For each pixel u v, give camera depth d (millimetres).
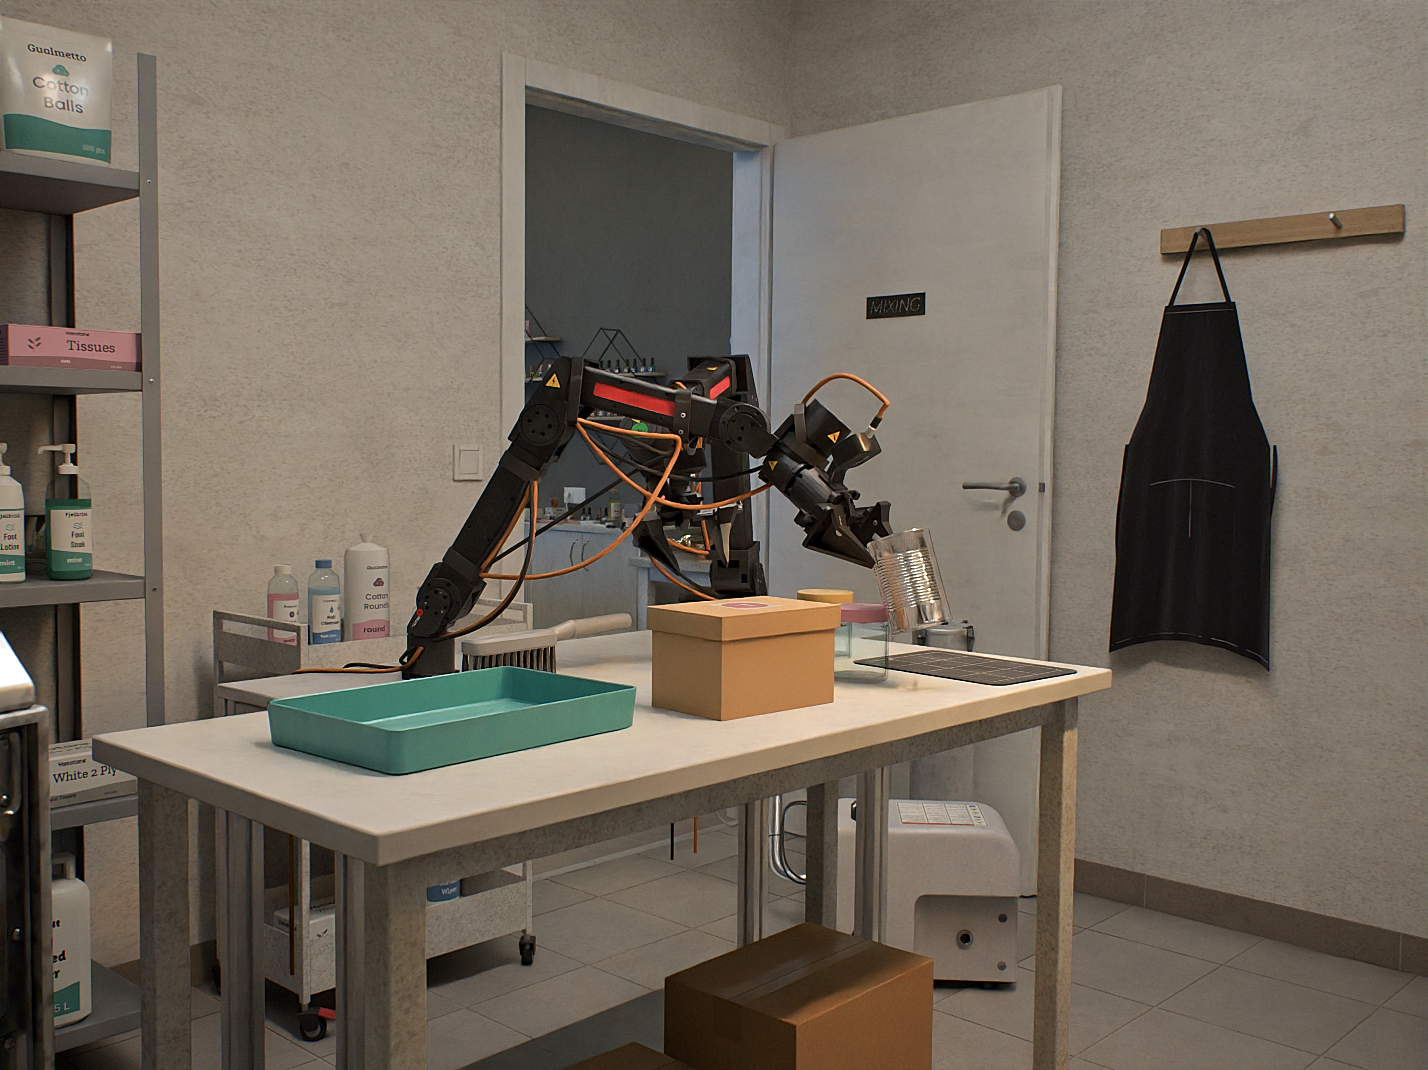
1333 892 3202
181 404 2876
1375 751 3128
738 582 2220
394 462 3256
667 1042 1825
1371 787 3136
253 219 2972
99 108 2374
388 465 3245
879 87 3987
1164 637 3398
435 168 3299
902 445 3805
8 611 2649
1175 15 3382
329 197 3100
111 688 2799
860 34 4026
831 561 3999
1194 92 3357
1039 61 3637
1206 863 3406
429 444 3325
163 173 2825
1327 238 3131
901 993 1845
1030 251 3500
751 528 2235
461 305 3372
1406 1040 2734
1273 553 3268
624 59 3716
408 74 3233
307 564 3104
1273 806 3289
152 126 2407
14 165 2250
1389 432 3083
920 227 3737
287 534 3065
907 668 1774
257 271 2984
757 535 4217
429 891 3043
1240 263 3296
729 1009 1750
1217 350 3270
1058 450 3640
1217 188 3327
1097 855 3606
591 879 3704
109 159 2398
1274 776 3285
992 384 3593
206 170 2891
